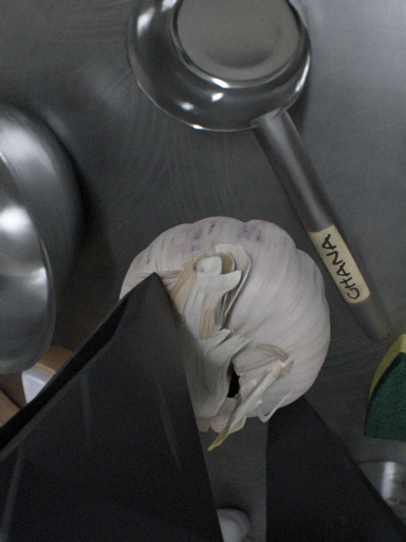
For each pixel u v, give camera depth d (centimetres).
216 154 23.7
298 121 21.0
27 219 31.1
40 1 21.0
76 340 37.0
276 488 11.8
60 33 22.0
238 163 23.5
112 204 27.9
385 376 24.9
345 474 10.6
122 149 25.4
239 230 11.1
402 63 17.4
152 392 5.2
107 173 26.7
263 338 10.6
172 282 10.4
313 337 10.9
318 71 19.2
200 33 19.1
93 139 25.6
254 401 10.5
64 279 25.0
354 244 23.8
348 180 21.9
